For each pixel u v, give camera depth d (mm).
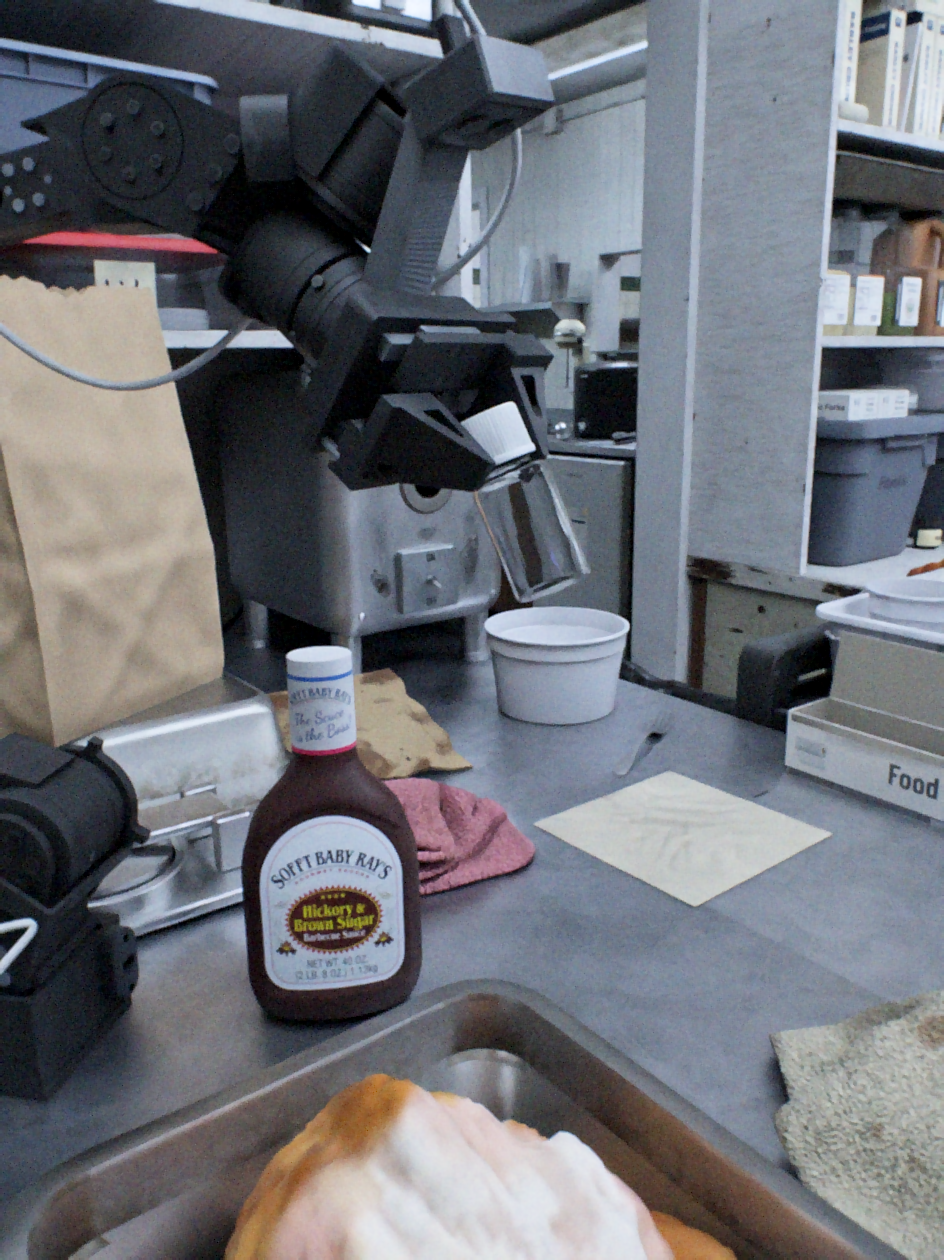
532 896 804
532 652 1154
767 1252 396
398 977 651
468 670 1400
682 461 2283
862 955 717
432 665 1426
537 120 4898
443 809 876
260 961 637
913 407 2237
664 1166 437
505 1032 515
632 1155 451
